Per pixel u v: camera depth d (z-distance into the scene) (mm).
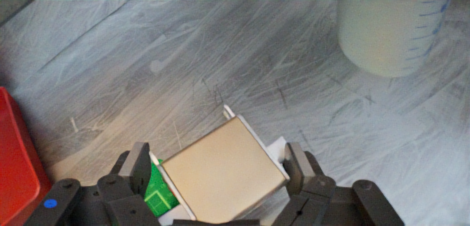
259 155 153
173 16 370
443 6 181
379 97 241
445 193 173
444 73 233
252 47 310
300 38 302
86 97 324
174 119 280
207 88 293
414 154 202
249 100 273
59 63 373
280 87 274
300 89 267
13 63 346
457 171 179
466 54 236
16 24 326
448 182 177
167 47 340
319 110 250
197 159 153
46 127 312
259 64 295
